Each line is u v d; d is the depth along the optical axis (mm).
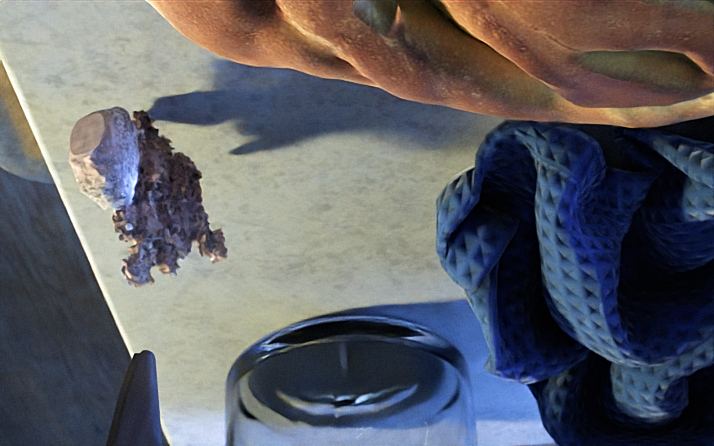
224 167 323
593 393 378
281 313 388
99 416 2427
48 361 2230
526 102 243
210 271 365
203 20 220
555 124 307
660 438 369
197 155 318
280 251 358
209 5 215
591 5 208
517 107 244
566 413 363
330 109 306
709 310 323
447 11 218
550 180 302
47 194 1807
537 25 213
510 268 335
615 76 226
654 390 348
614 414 372
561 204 302
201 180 327
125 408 175
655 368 346
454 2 213
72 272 1987
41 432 2473
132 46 283
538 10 210
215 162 321
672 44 218
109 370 2271
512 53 219
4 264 1956
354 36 218
